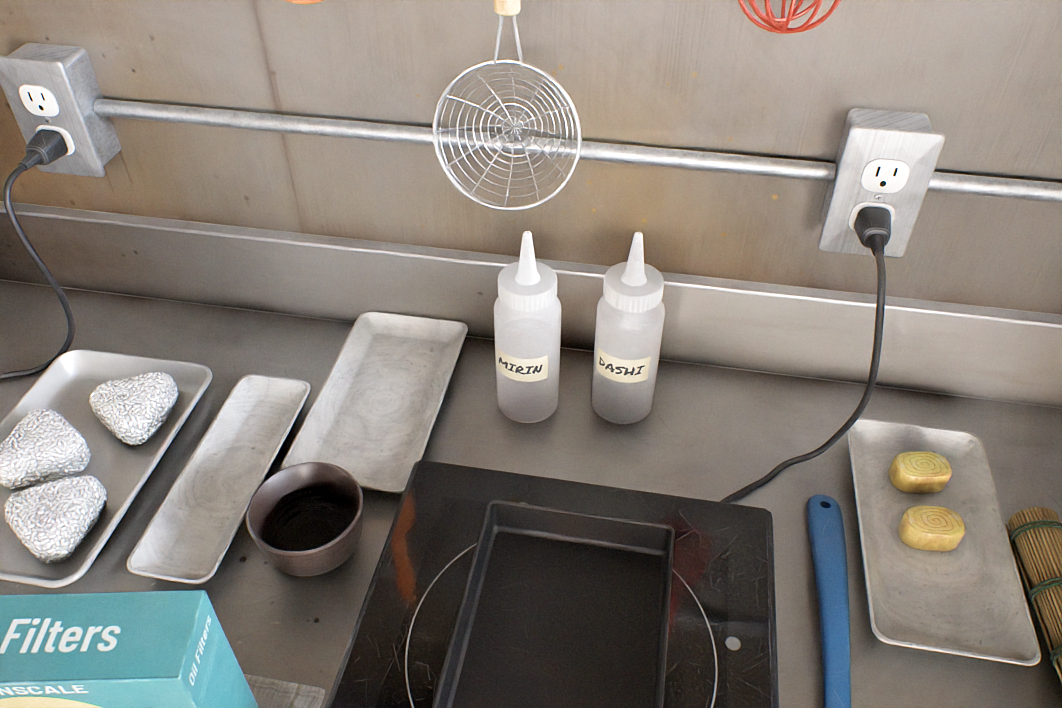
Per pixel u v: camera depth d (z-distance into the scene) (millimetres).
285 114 784
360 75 745
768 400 838
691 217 779
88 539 717
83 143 794
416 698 550
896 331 805
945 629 649
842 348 829
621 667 562
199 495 744
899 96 672
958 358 812
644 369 768
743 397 841
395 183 813
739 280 815
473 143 747
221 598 677
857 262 779
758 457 784
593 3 668
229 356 886
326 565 660
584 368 872
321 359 883
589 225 805
